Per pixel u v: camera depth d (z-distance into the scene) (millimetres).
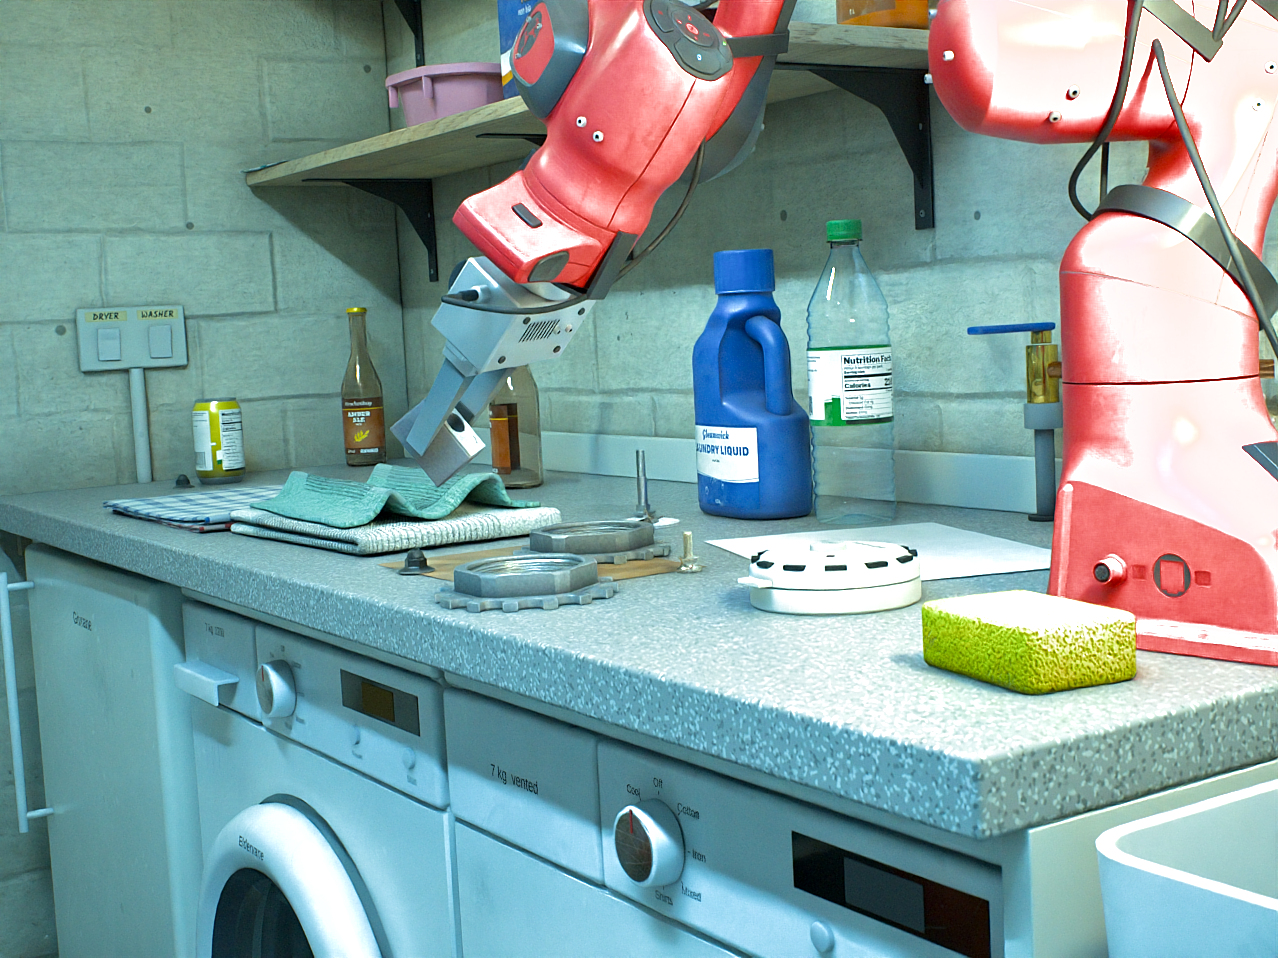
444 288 2506
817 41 1432
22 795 2223
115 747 1962
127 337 2390
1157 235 945
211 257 2461
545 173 1097
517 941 1223
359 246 2584
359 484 1584
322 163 2233
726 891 986
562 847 1146
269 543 1613
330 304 2563
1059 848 754
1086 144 1465
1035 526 1452
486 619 1130
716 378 1615
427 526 1507
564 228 1096
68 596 2076
